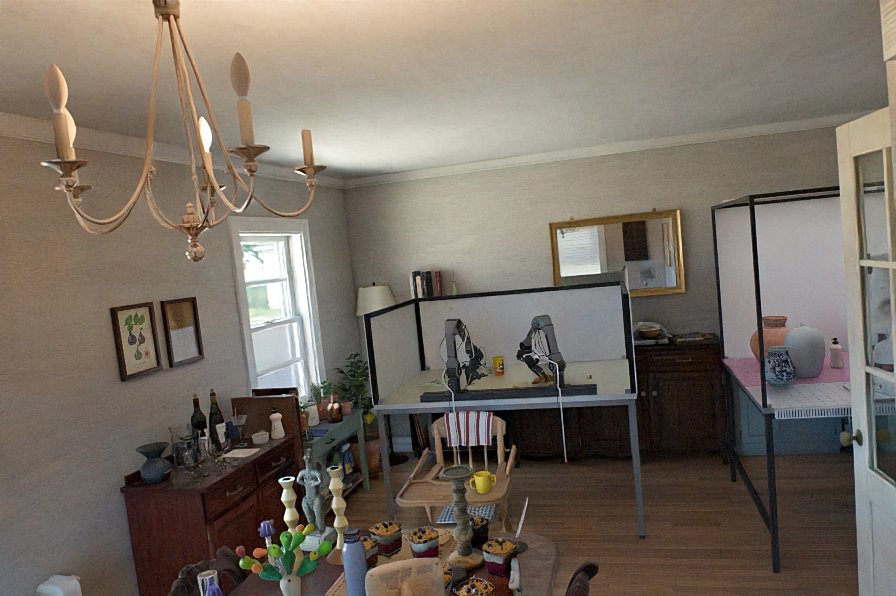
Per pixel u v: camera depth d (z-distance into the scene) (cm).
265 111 296.8
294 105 291.4
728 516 387.5
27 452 257.8
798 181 486.0
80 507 280.5
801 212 417.1
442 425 306.1
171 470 306.7
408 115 336.9
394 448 586.8
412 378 474.8
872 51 292.2
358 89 275.4
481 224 549.9
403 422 584.8
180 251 359.0
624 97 344.4
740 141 493.5
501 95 312.8
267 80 248.3
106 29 181.2
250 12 180.8
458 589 173.0
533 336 395.1
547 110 359.3
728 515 388.9
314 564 188.2
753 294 428.8
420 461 295.2
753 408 475.5
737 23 233.9
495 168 541.8
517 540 215.7
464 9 195.5
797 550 338.3
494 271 550.9
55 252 278.6
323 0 177.9
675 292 512.7
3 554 243.8
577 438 494.5
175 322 348.7
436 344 500.0
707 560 338.7
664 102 368.0
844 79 348.9
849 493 400.2
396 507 455.7
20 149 265.2
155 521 297.1
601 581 329.3
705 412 469.4
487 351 491.3
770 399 325.9
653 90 333.8
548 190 533.2
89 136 296.0
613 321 467.8
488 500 251.1
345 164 484.2
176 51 134.9
